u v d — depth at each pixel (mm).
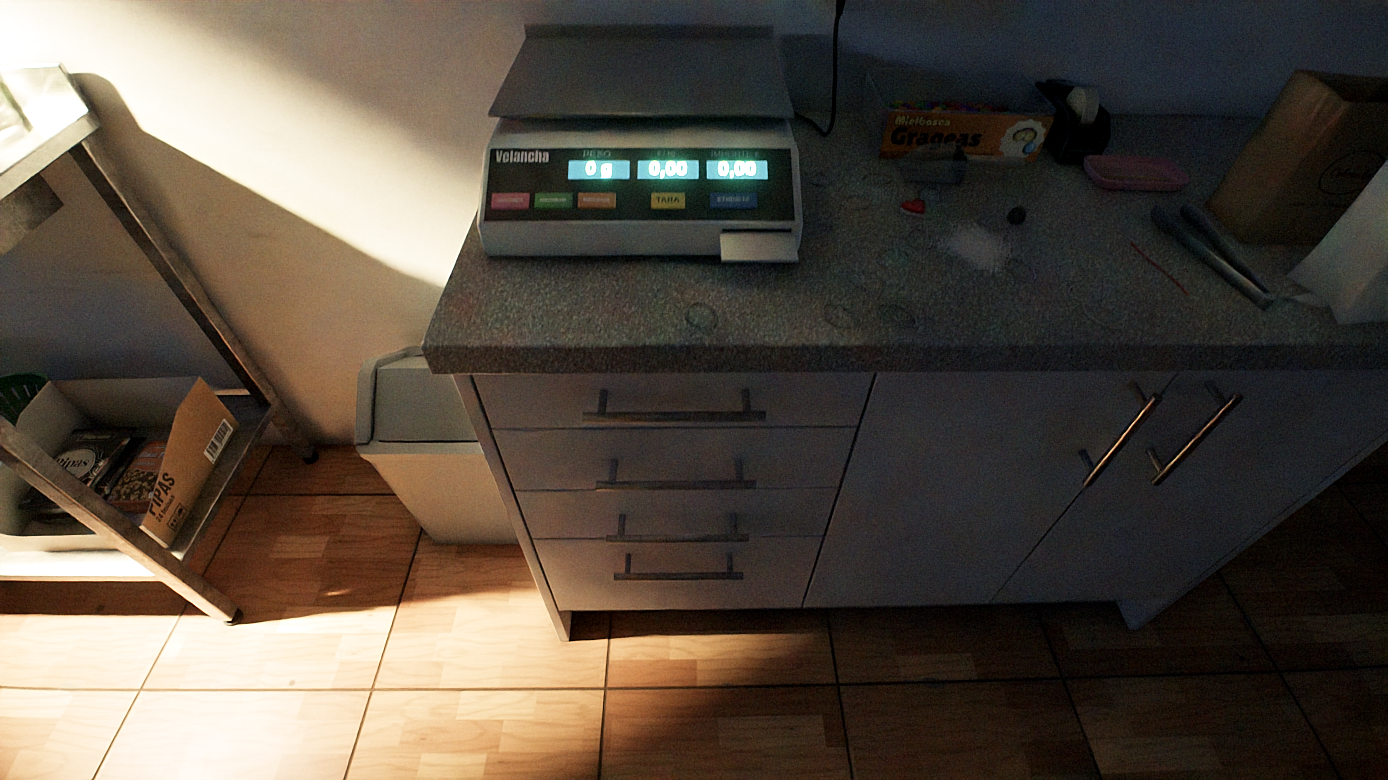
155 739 1120
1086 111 839
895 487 866
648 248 686
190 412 1202
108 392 1248
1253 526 972
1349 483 1541
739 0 866
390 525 1431
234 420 1325
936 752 1126
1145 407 689
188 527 1169
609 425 755
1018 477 855
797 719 1163
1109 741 1139
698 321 630
